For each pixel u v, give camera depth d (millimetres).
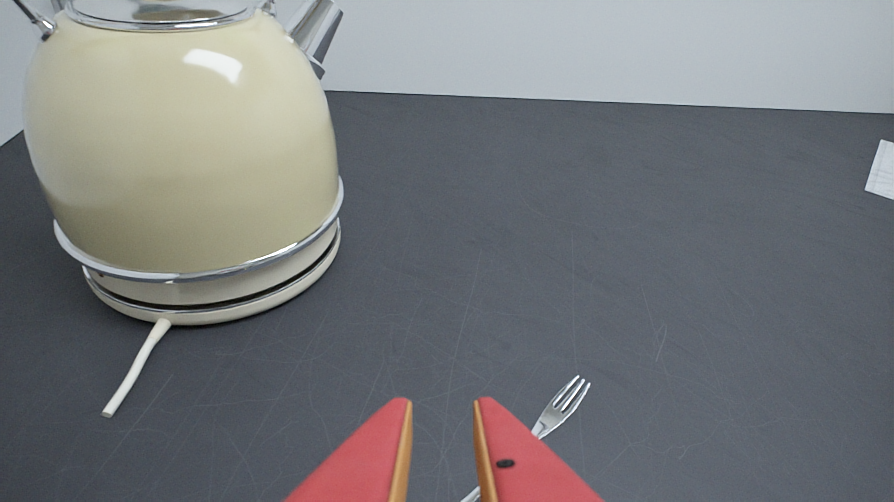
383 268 418
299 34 362
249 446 284
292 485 268
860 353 385
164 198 283
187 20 278
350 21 674
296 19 363
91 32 267
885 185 626
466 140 632
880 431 328
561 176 576
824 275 463
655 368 356
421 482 275
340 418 303
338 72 713
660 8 709
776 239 506
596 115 738
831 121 803
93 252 310
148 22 271
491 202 517
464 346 357
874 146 732
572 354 360
